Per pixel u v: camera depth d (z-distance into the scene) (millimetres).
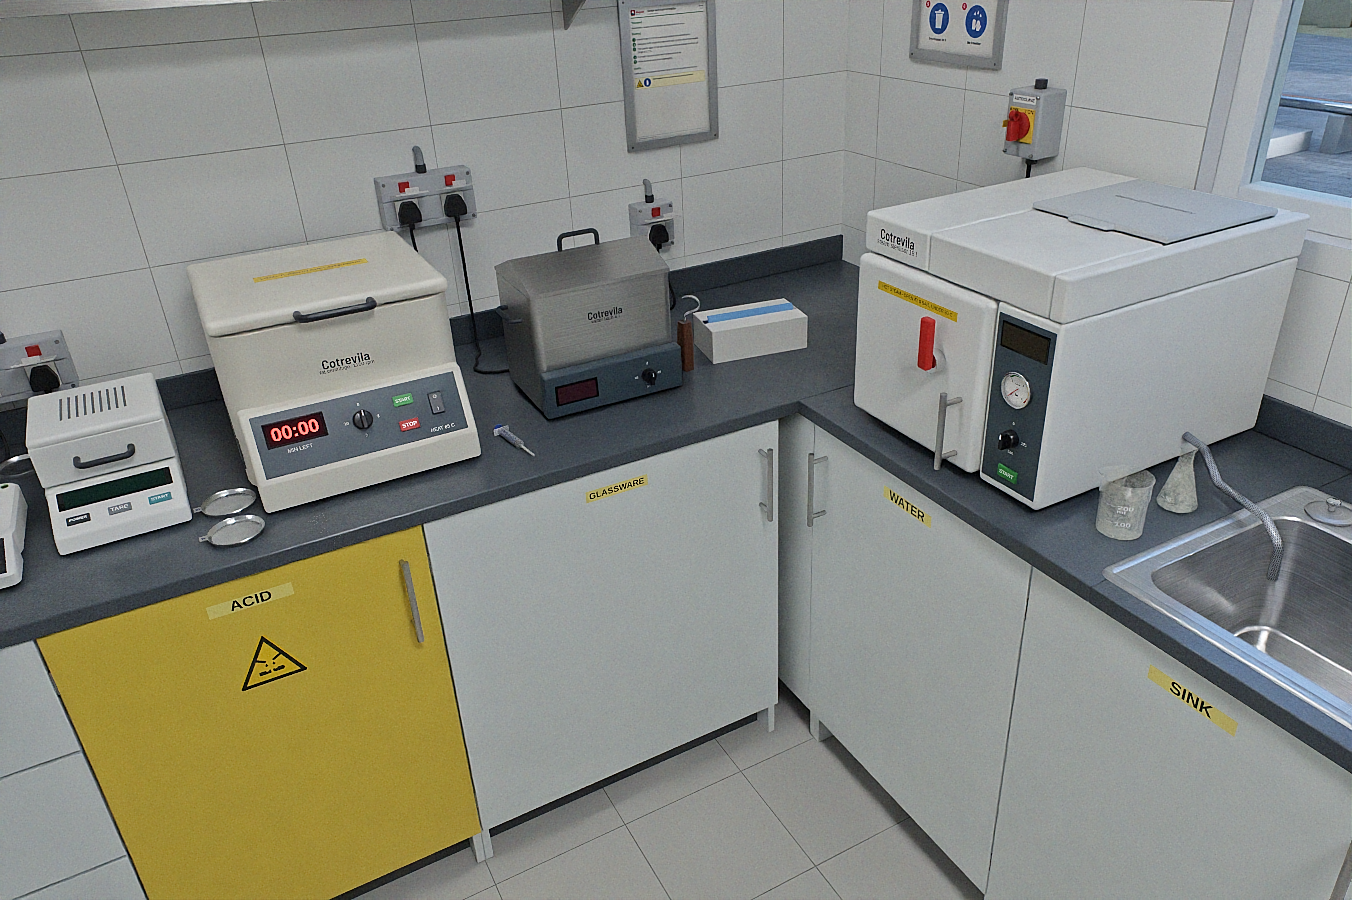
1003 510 1604
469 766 1997
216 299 1692
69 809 1614
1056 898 1697
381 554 1699
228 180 1980
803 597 2223
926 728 1915
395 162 2117
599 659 2035
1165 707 1371
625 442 1871
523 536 1824
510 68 2154
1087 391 1507
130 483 1681
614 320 1958
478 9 2076
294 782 1799
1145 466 1662
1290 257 1619
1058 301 1416
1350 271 1596
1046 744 1613
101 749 1599
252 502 1717
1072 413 1511
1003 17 2060
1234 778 1300
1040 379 1484
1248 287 1597
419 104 2094
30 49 1754
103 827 1655
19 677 1493
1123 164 1909
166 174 1925
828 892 2024
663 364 2017
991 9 2090
